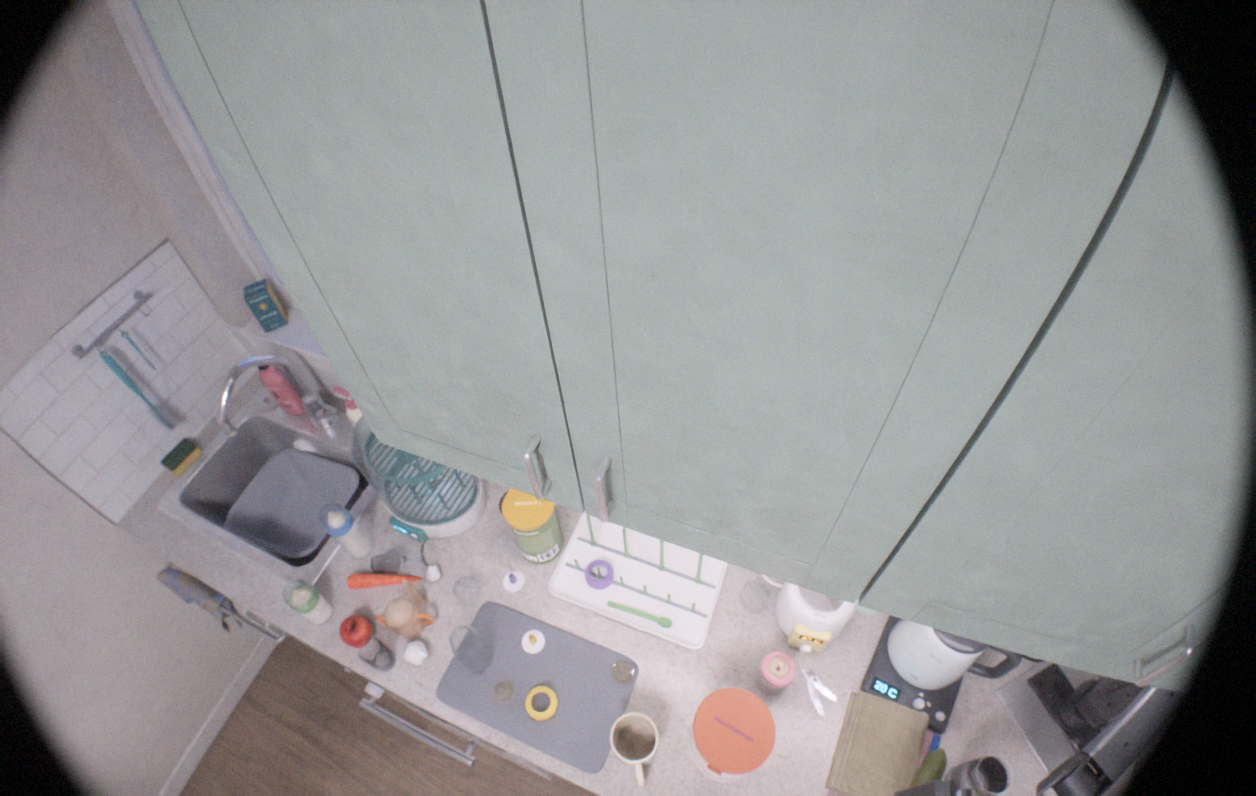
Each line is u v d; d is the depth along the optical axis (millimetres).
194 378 1533
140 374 1379
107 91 1045
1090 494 398
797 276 372
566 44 315
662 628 1135
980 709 976
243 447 1616
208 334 1543
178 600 1630
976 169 278
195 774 1757
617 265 426
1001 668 910
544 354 541
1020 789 875
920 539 520
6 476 1099
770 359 435
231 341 1621
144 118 1142
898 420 424
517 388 605
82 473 1280
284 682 1970
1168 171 231
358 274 570
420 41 348
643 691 1064
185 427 1540
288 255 592
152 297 1362
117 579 1424
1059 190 264
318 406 1503
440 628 1173
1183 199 235
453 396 678
